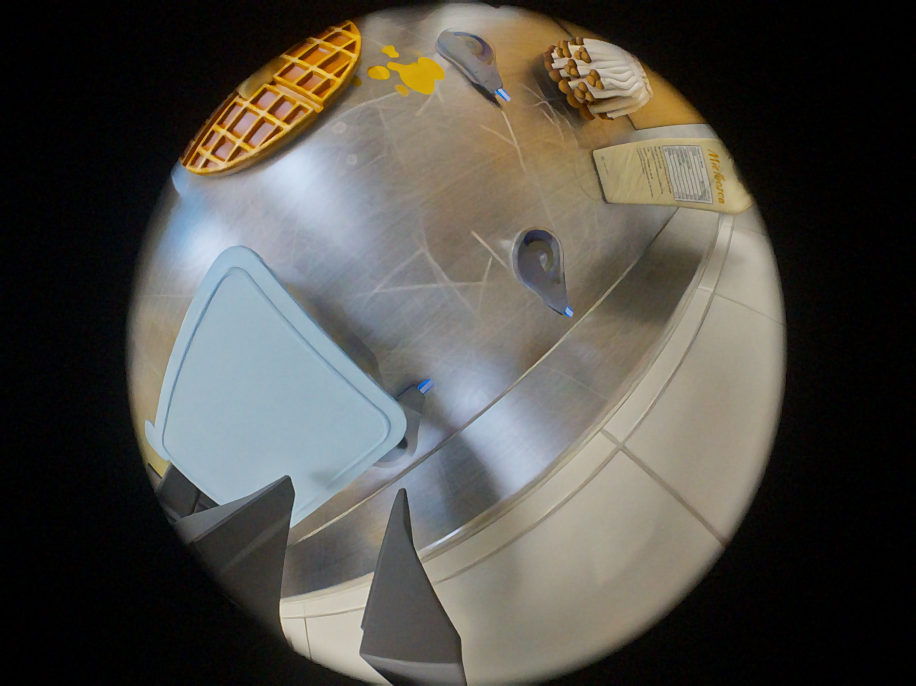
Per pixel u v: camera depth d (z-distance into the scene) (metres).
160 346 0.101
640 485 0.115
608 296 0.240
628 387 0.166
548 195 0.182
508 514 0.161
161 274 0.086
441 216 0.164
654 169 0.124
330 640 0.102
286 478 0.091
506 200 0.174
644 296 0.204
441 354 0.202
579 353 0.215
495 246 0.185
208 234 0.102
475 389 0.225
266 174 0.107
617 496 0.121
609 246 0.224
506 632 0.085
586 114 0.143
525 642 0.073
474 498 0.172
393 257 0.163
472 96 0.130
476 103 0.134
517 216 0.181
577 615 0.074
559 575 0.104
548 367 0.228
